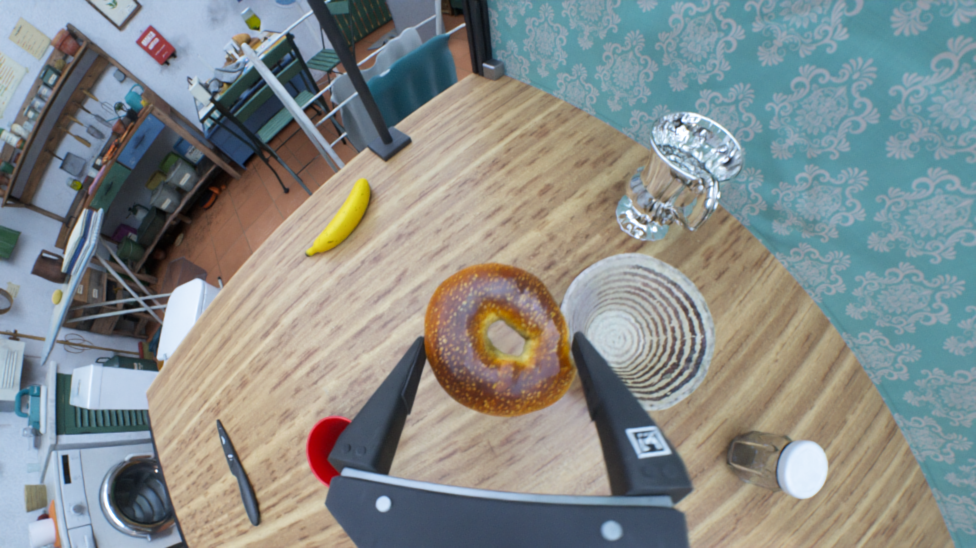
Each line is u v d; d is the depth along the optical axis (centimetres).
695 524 17.7
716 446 18.6
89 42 77.1
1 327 96.3
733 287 20.2
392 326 34.1
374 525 8.2
